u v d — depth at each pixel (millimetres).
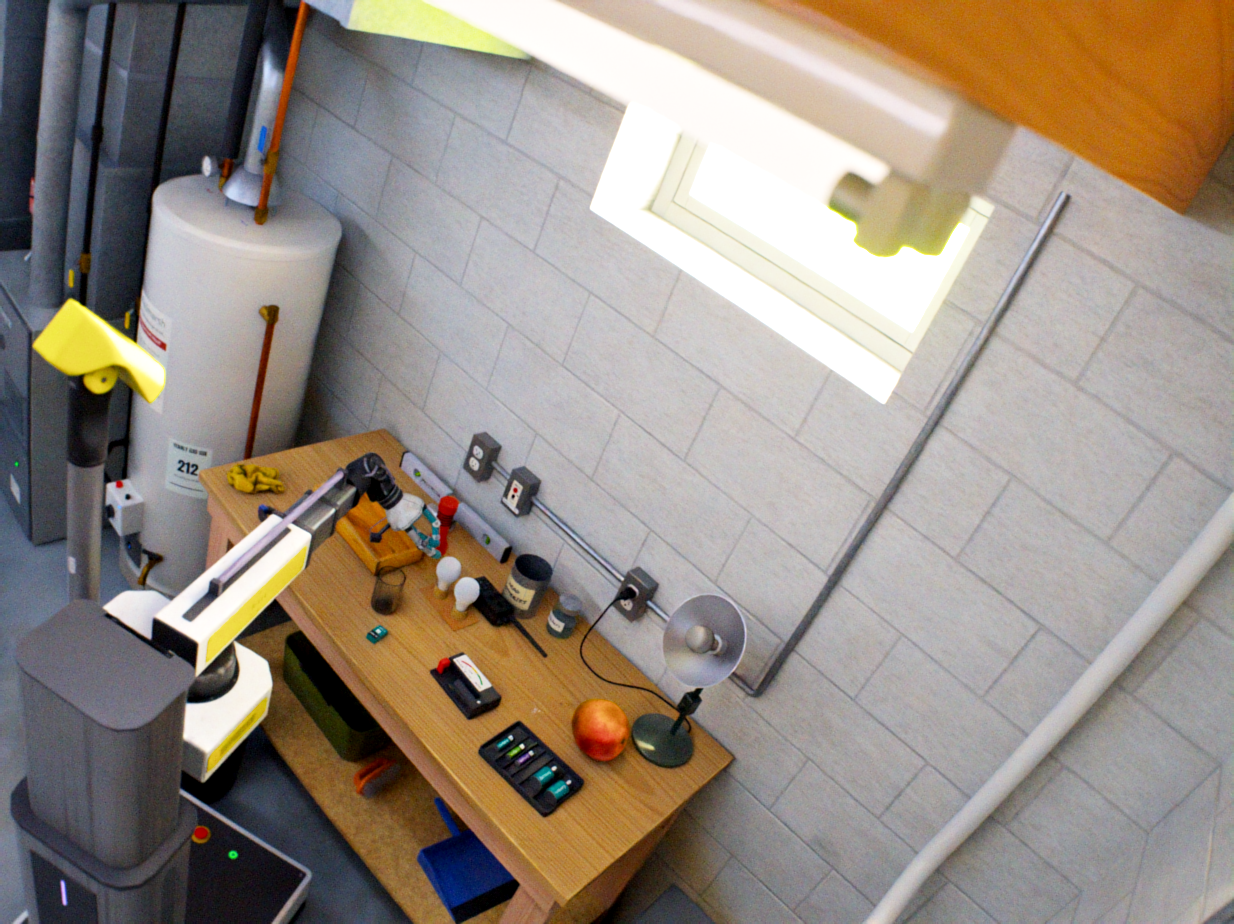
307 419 2929
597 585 2240
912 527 1685
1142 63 486
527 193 2121
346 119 2499
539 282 2155
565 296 2113
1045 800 1609
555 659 2114
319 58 2527
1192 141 874
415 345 2495
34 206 2323
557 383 2185
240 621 1480
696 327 1902
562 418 2199
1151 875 1328
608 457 2131
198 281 2108
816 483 1798
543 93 2028
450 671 1942
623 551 2162
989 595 1612
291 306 2256
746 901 2146
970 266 1514
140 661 1207
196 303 2139
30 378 2464
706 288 1866
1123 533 1435
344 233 2604
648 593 2094
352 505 1863
